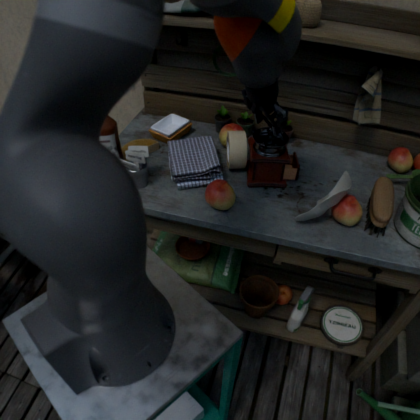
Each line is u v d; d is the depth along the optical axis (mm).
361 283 1516
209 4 494
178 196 1023
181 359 657
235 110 1234
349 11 941
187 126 1219
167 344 658
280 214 975
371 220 890
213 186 944
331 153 1179
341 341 1315
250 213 977
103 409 585
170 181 1070
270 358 1545
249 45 626
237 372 1529
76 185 361
